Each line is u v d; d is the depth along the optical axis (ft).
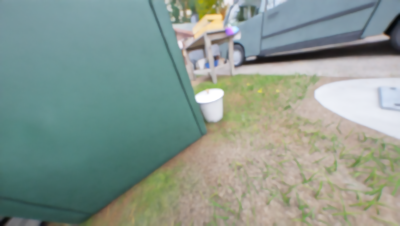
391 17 2.549
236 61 7.897
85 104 0.775
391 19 2.563
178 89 1.224
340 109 1.604
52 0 0.534
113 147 1.011
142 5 0.768
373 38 5.521
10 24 0.484
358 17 2.945
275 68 4.854
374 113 1.380
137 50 0.852
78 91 0.727
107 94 0.836
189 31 19.226
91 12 0.634
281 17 4.401
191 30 19.799
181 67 1.147
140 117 1.070
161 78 1.057
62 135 0.754
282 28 4.558
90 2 0.617
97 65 0.739
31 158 0.693
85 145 0.865
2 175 0.633
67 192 0.900
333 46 6.160
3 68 0.515
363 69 2.597
